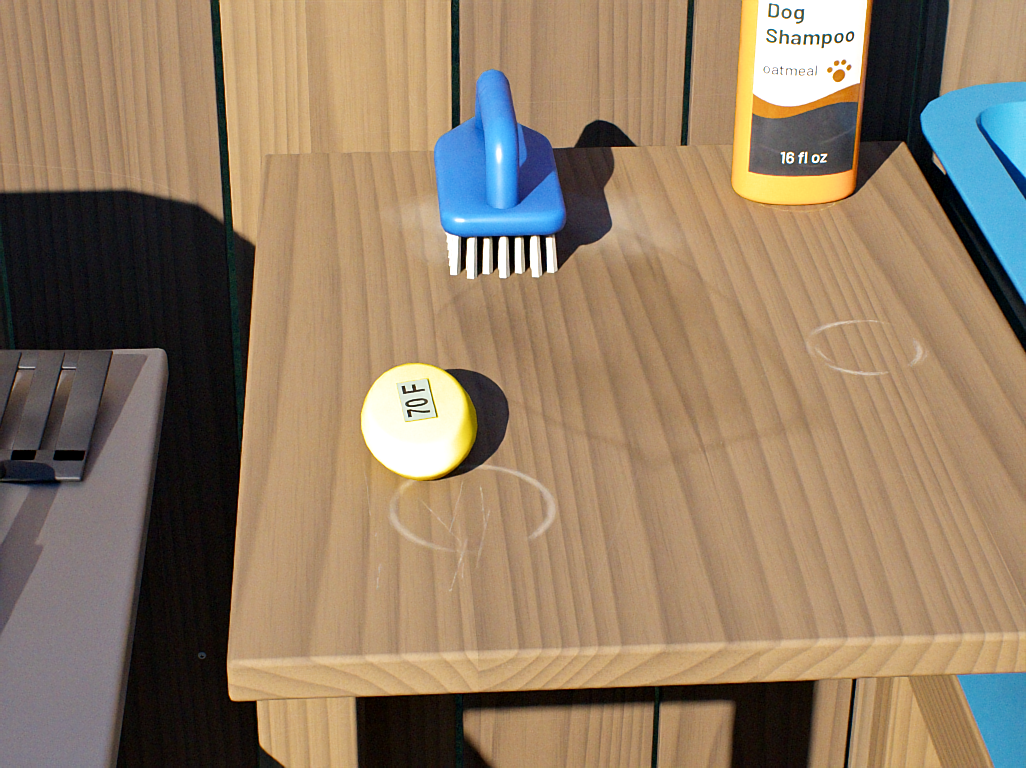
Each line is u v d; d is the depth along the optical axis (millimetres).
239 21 1318
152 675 1543
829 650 877
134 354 1063
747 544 935
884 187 1258
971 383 1059
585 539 937
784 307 1127
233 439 1456
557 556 926
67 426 986
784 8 1178
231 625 882
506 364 1072
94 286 1395
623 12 1332
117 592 888
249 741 1576
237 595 899
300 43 1327
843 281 1153
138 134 1348
